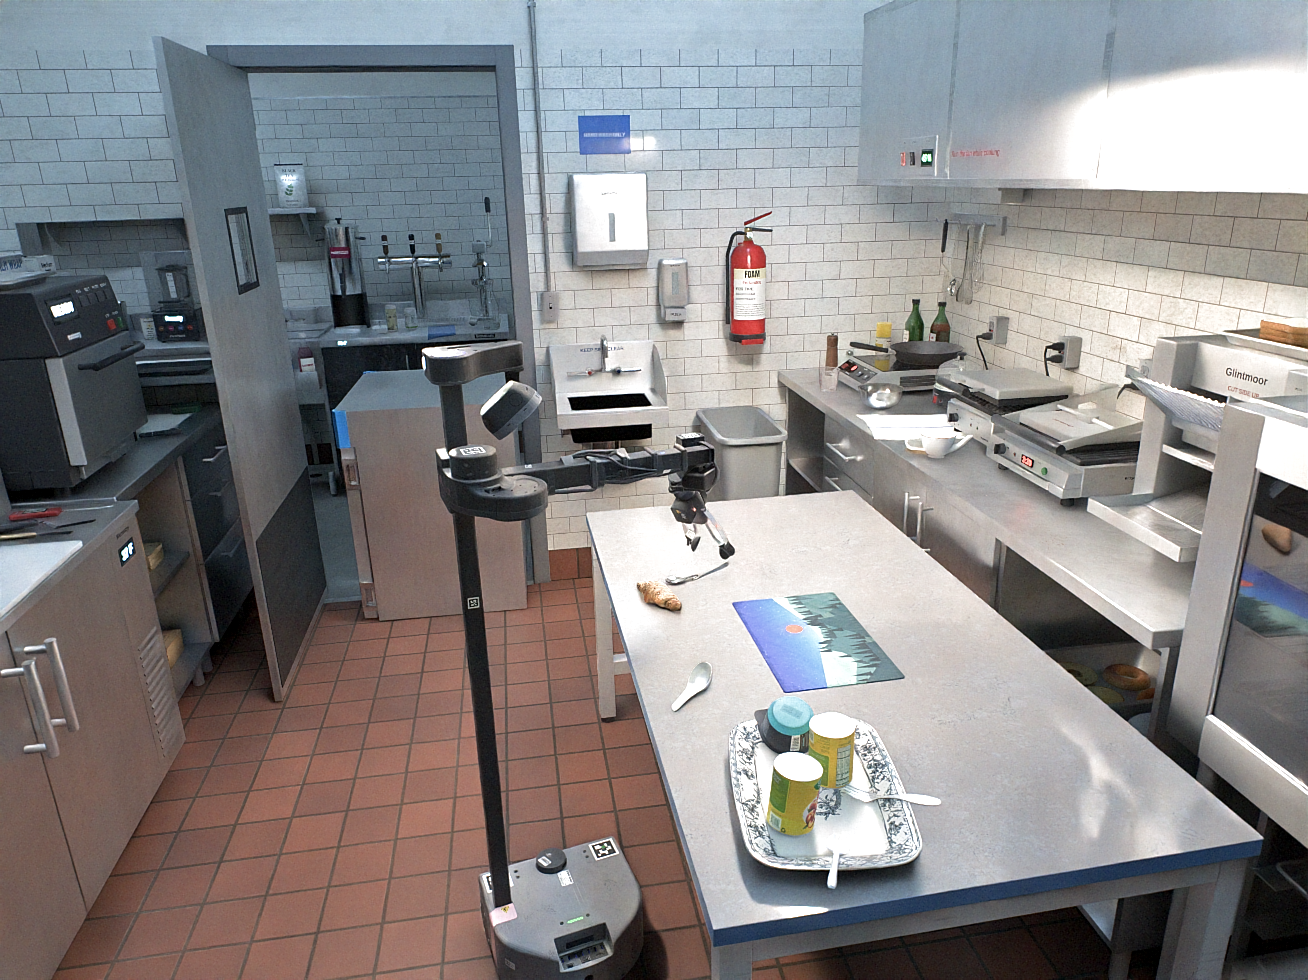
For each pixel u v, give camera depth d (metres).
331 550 4.501
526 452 3.879
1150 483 2.029
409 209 5.436
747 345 3.905
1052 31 2.076
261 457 3.153
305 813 2.628
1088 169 1.986
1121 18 1.847
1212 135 1.635
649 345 3.802
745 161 3.659
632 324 3.793
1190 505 1.966
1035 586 2.303
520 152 3.497
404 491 3.596
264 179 5.255
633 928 2.038
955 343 3.903
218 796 2.710
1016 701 1.787
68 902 2.023
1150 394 1.943
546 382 3.811
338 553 4.463
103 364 2.517
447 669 3.383
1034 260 3.272
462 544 1.770
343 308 5.345
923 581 2.315
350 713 3.118
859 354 4.002
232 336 2.931
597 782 2.734
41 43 3.142
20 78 3.164
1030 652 1.965
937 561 2.591
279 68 3.287
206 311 2.739
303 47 3.265
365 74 5.170
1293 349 1.714
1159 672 1.730
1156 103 1.767
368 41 3.304
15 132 3.212
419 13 3.303
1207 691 1.598
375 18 3.285
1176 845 1.400
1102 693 2.129
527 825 2.559
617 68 3.471
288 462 3.512
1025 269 3.333
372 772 2.804
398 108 5.254
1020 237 3.349
